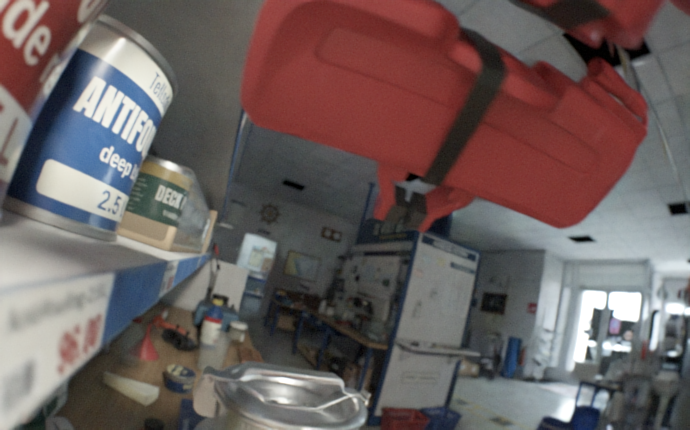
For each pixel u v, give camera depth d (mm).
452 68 100
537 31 1647
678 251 4070
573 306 6510
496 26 1750
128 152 200
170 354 972
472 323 8168
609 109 109
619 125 102
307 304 7526
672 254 4316
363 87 110
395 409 2706
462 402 3903
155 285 180
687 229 3201
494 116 115
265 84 111
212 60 332
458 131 111
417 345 2629
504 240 6978
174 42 301
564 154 122
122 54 166
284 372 337
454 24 87
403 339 2872
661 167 2334
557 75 110
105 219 192
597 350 5508
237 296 1952
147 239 358
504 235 6592
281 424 255
